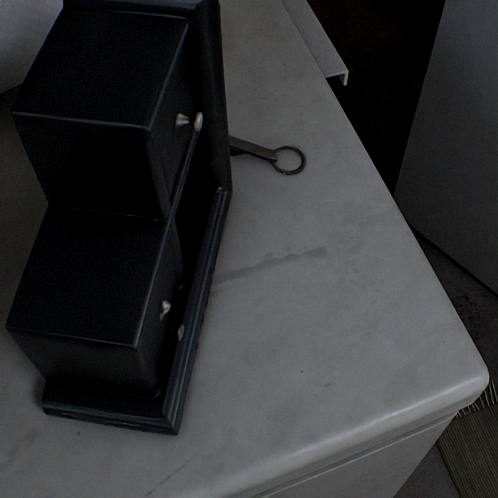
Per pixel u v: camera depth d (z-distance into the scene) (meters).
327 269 0.616
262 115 0.693
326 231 0.636
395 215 0.657
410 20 2.061
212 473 0.514
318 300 0.600
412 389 0.572
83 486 0.493
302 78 0.726
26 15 0.590
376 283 0.616
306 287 0.605
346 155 0.683
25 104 0.400
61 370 0.485
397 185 1.599
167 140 0.460
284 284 0.603
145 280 0.458
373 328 0.594
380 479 0.755
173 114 0.465
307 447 0.537
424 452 0.731
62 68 0.418
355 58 1.946
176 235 0.516
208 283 0.581
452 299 1.602
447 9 1.167
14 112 0.397
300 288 0.603
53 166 0.440
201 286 0.572
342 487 0.695
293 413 0.547
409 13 2.077
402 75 1.936
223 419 0.536
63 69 0.418
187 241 0.587
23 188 0.613
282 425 0.541
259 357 0.567
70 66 0.419
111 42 0.434
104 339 0.433
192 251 0.583
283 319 0.587
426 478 1.386
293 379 0.561
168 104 0.449
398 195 1.622
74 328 0.434
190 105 0.510
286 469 0.533
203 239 0.591
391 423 0.561
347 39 1.981
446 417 0.637
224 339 0.570
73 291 0.447
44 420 0.513
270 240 0.623
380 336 0.591
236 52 0.732
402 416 0.564
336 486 0.676
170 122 0.461
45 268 0.453
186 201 0.607
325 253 0.624
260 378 0.558
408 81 1.928
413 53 1.989
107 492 0.494
